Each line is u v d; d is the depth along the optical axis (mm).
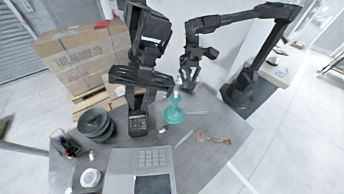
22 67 1892
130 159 329
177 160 374
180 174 343
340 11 3002
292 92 1851
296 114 1480
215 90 755
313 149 1101
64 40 974
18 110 1390
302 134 1245
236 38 478
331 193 798
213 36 577
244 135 438
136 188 270
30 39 1727
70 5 1823
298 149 1110
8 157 949
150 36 167
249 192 860
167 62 1137
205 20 317
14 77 1875
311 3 896
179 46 865
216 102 563
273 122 1379
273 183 895
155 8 877
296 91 1879
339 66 1967
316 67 2769
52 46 939
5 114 1327
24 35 1643
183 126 468
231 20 300
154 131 449
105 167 345
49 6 1648
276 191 849
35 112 1381
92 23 1377
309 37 4017
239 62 604
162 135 438
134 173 297
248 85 475
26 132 1163
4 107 1416
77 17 2017
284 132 1271
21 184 809
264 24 478
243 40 456
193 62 317
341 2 2902
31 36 1712
